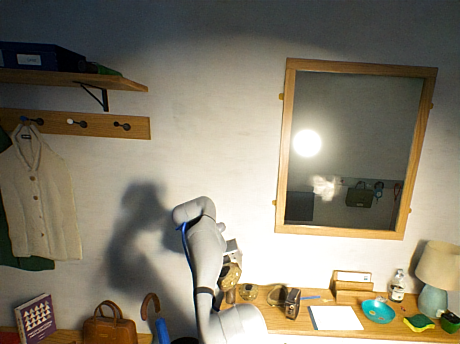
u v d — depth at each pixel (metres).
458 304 1.420
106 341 1.273
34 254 1.239
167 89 1.148
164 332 1.232
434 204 1.277
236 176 1.245
